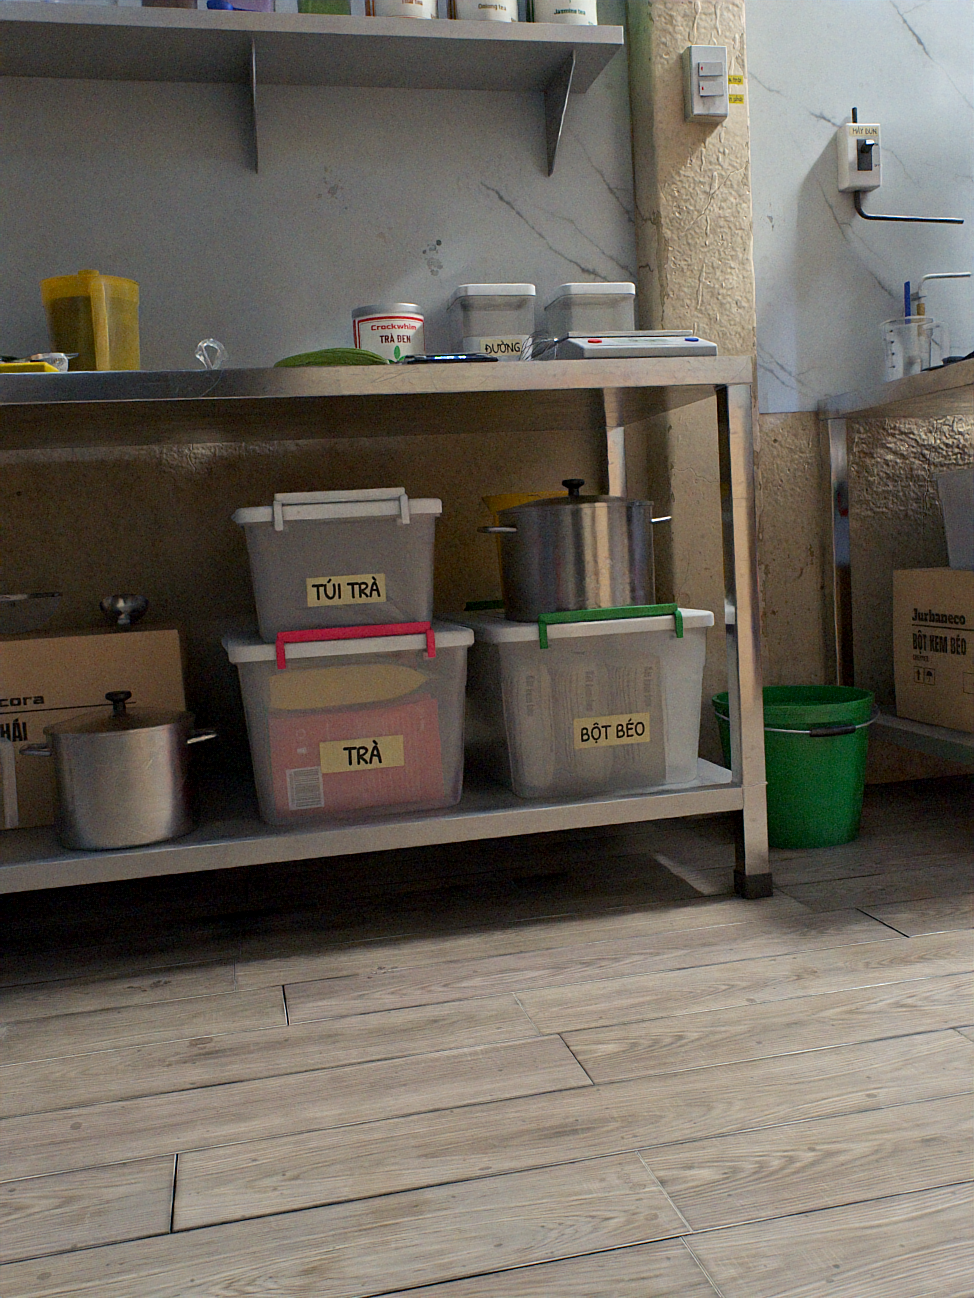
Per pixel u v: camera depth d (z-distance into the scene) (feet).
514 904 5.948
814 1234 3.045
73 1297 2.967
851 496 8.001
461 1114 3.789
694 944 5.221
